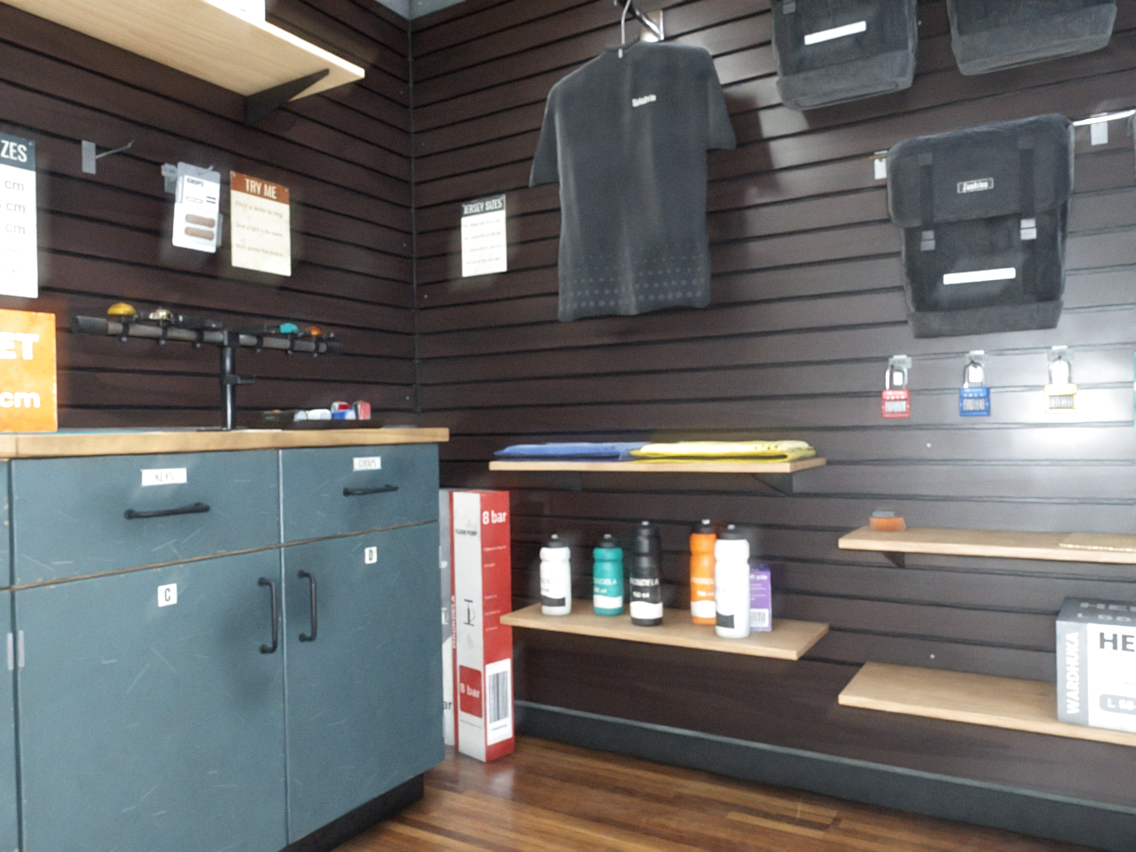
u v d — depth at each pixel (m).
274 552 1.530
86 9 1.568
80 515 1.229
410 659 1.840
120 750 1.274
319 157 2.197
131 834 1.286
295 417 1.630
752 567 1.894
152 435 1.307
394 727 1.792
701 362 2.049
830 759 1.924
